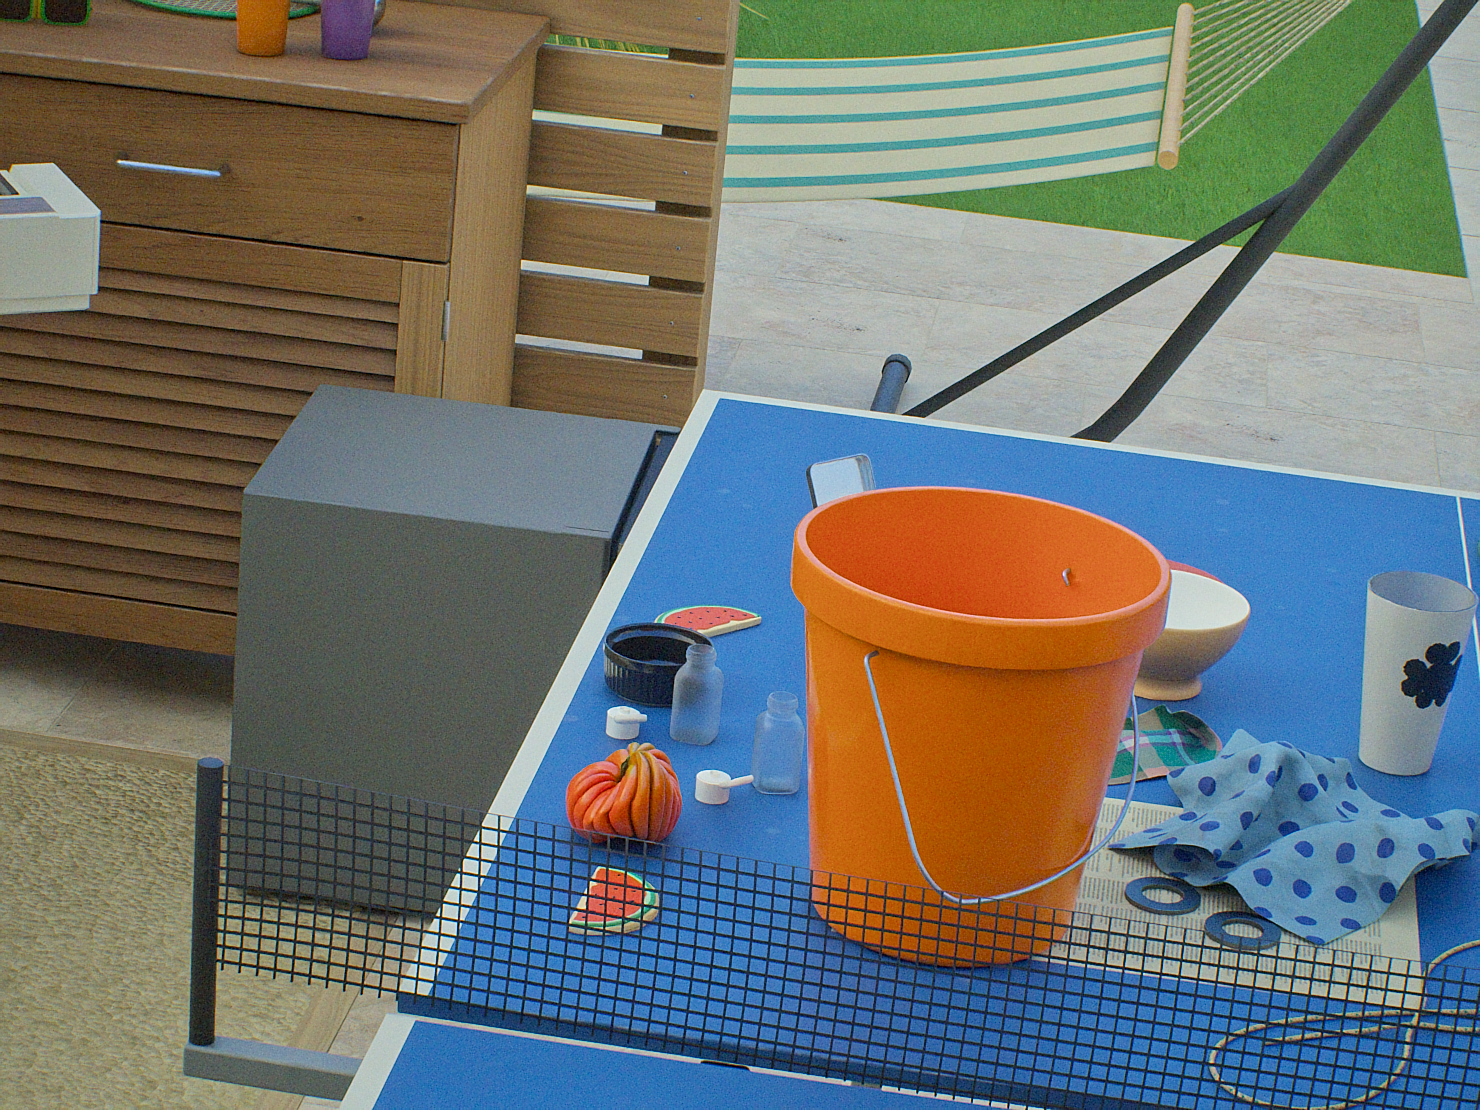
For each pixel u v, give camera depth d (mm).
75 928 4075
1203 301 5518
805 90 5746
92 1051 3816
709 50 4754
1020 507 2615
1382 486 3583
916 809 2459
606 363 4923
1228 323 6781
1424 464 6105
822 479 3168
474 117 4410
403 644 4047
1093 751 2474
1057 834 2488
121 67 4333
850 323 6549
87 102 4367
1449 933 2639
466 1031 2366
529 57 4642
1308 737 2964
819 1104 2319
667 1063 2351
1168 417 6210
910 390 6213
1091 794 2499
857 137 5414
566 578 4000
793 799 2757
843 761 2483
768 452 3504
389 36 4575
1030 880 2494
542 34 4713
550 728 2838
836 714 2475
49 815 4343
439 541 4000
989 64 5822
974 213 7348
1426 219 7681
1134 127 5223
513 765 2766
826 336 6461
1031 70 5734
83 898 4147
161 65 4332
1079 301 6822
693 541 3257
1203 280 7043
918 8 9199
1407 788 2884
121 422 4518
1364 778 2895
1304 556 3371
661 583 3153
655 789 2610
